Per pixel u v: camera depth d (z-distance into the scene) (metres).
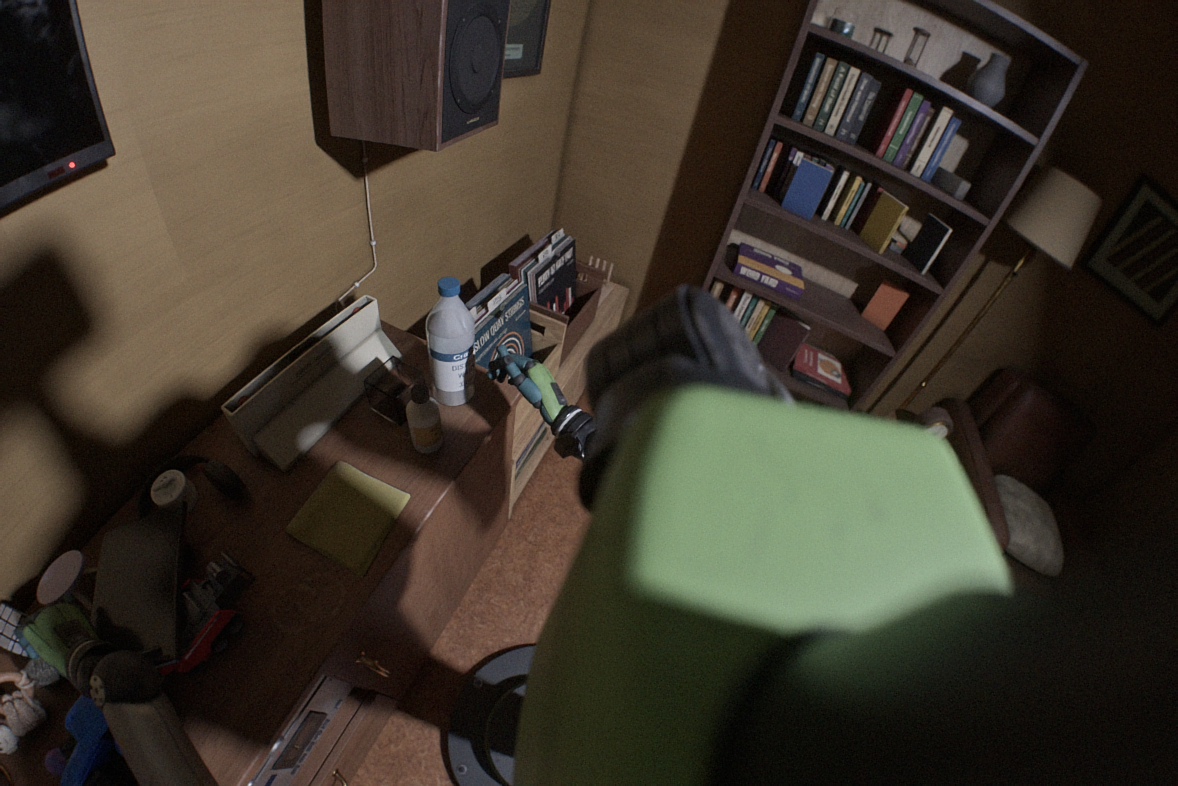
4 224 0.239
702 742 0.077
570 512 1.549
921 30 0.817
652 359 0.247
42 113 0.211
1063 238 0.860
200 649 0.366
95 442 0.433
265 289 0.682
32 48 0.171
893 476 0.145
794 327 1.538
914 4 0.874
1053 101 0.707
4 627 0.260
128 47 0.289
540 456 1.621
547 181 1.669
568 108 1.531
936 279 1.202
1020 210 0.955
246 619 0.452
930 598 0.056
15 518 0.313
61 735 0.245
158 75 0.343
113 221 0.374
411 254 1.075
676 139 1.488
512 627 1.220
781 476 0.136
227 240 0.565
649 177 1.623
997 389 1.389
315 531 0.562
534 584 1.334
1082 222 0.813
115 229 0.381
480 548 1.092
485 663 1.126
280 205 0.638
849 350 1.709
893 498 0.137
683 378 0.219
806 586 0.108
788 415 0.158
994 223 0.957
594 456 0.221
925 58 0.960
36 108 0.203
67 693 0.283
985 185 1.015
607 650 0.093
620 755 0.074
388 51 0.496
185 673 0.374
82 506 0.423
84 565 0.372
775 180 1.425
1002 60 0.768
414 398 0.625
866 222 1.237
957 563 0.120
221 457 0.604
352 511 0.603
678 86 1.359
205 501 0.545
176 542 0.413
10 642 0.254
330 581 0.524
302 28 0.498
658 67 1.339
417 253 1.098
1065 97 0.664
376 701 0.721
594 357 0.283
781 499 0.129
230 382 0.674
